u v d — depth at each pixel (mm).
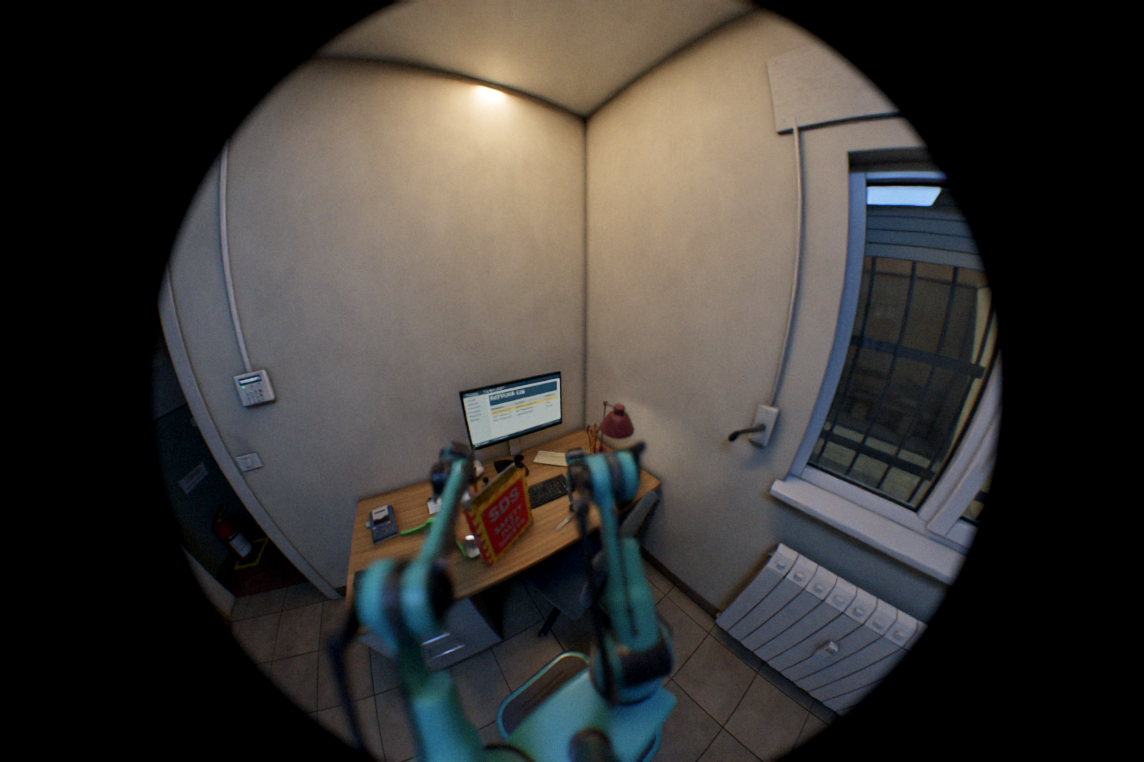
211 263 331
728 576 871
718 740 387
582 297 1365
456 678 671
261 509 591
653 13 325
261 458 592
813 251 468
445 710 132
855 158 295
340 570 881
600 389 1450
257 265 454
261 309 507
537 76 656
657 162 770
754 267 625
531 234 1074
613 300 1201
